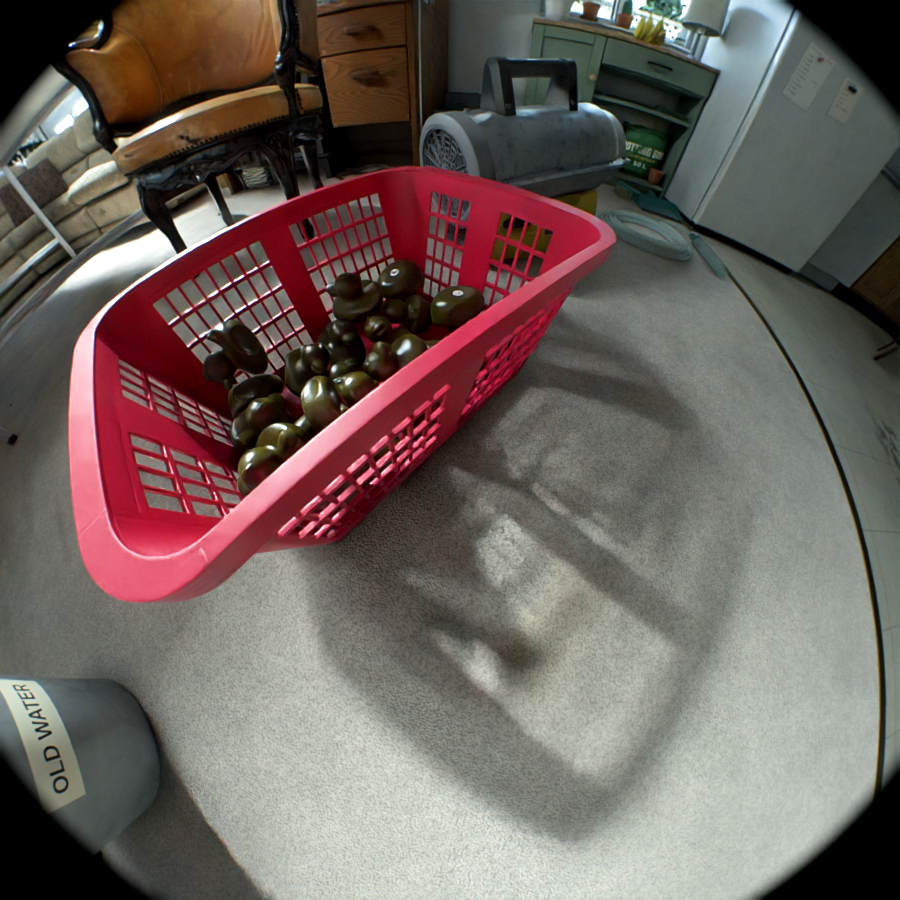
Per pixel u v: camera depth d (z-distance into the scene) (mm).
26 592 219
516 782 200
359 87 712
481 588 308
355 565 316
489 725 234
